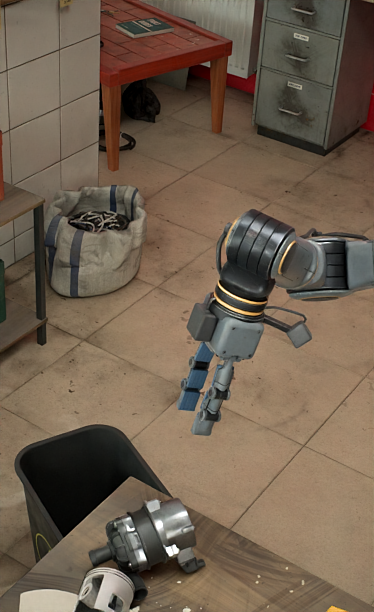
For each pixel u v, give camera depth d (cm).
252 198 404.7
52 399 293.1
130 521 128.6
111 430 227.4
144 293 342.4
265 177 421.1
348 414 296.8
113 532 129.0
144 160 426.3
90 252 324.9
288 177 422.6
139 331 324.0
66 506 234.7
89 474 233.7
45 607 126.1
